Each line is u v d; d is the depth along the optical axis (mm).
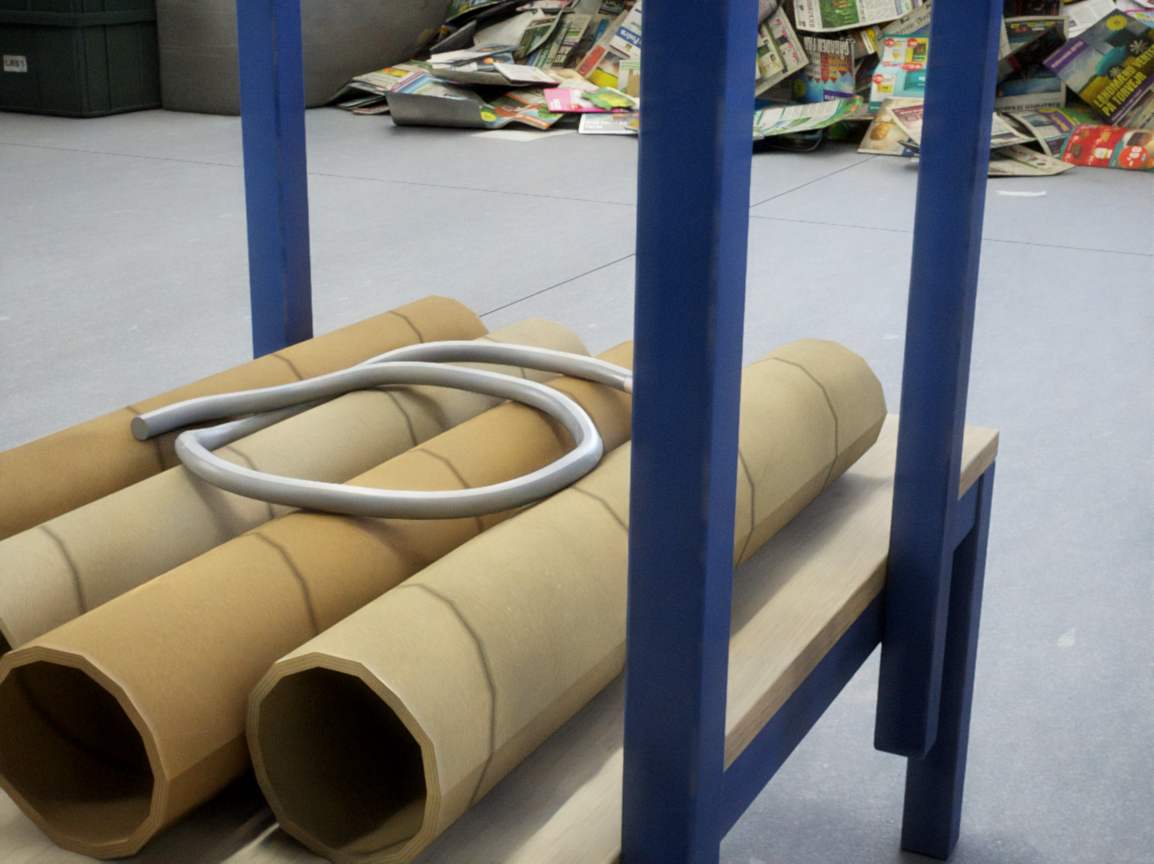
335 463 826
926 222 838
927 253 842
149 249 3278
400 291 2944
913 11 5027
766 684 748
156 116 5342
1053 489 1968
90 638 591
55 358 2485
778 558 893
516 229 3527
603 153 4643
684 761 587
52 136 4855
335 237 3419
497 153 4620
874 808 1262
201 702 594
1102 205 3902
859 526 941
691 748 584
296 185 1034
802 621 814
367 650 582
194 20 5326
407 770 656
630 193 3992
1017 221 3686
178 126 5107
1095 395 2355
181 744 584
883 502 980
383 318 1063
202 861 604
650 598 574
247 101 1014
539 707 629
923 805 1187
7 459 786
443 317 1090
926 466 874
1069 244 3435
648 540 568
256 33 997
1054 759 1338
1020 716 1409
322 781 629
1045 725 1394
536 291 2957
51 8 5197
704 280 531
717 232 526
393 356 940
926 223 838
